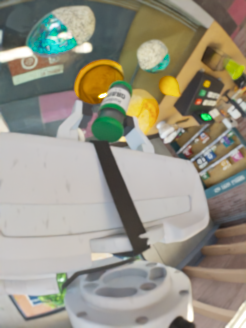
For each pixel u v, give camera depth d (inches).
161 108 25.01
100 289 2.47
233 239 81.00
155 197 3.80
